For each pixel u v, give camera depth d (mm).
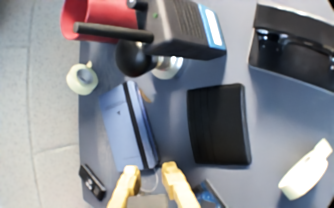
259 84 255
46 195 479
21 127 419
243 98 265
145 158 362
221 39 261
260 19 187
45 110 460
